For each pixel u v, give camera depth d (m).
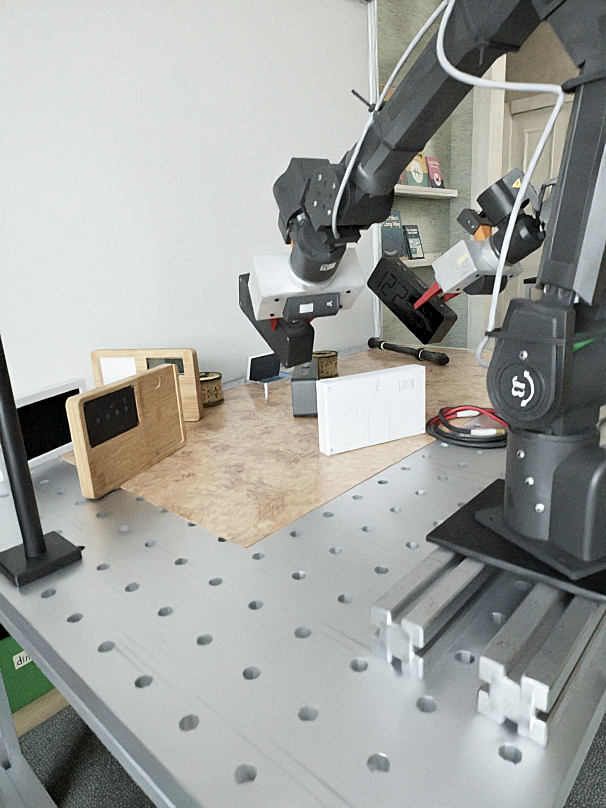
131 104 0.948
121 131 0.942
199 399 0.911
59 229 0.888
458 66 0.398
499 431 0.736
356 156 0.485
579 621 0.327
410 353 1.314
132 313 1.007
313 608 0.417
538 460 0.385
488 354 1.322
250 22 1.109
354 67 1.362
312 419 0.890
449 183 3.052
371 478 0.648
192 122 1.043
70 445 0.805
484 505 0.467
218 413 0.958
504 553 0.393
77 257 0.916
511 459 0.407
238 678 0.352
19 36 0.806
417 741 0.300
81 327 0.939
